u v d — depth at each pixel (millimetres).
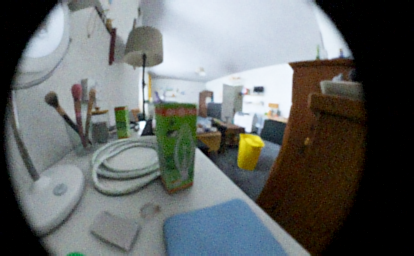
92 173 107
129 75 943
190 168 114
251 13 727
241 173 1187
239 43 1670
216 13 920
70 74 158
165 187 122
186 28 1389
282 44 1128
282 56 1541
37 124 72
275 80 2317
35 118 66
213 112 2222
